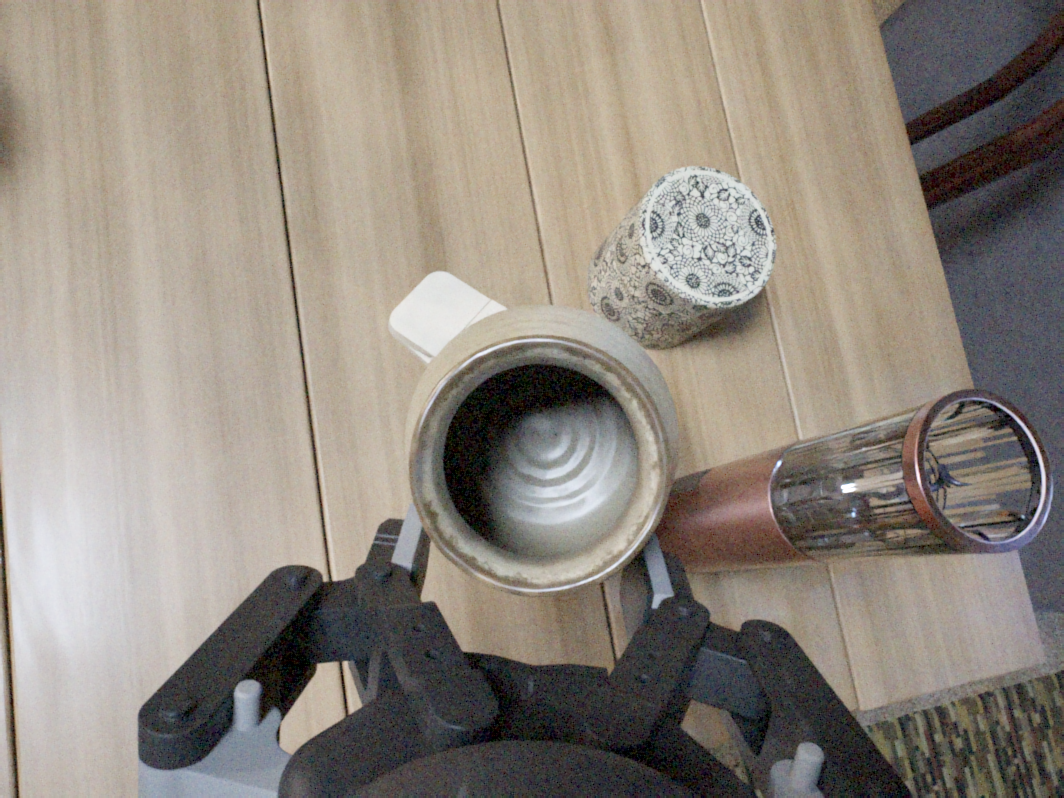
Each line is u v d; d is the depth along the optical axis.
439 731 0.144
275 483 0.426
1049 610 0.889
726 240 0.437
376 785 0.116
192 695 0.152
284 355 0.441
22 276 0.414
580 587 0.197
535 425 0.309
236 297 0.441
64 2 0.449
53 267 0.419
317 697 0.410
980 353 0.927
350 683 0.416
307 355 0.445
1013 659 0.526
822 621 0.495
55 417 0.405
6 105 0.429
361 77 0.487
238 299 0.441
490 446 0.309
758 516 0.337
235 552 0.414
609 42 0.541
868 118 0.588
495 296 0.481
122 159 0.440
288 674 0.191
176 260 0.436
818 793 0.161
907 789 0.155
